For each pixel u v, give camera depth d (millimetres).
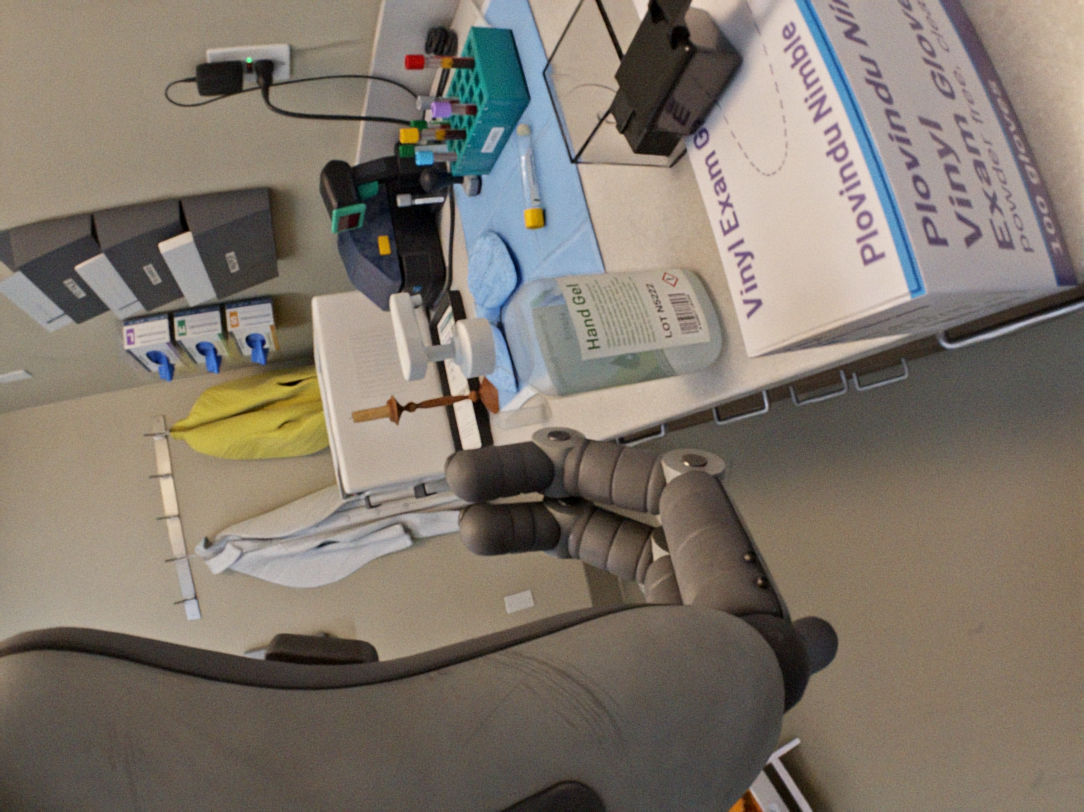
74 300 985
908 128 124
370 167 793
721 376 363
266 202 977
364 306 998
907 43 136
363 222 851
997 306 174
